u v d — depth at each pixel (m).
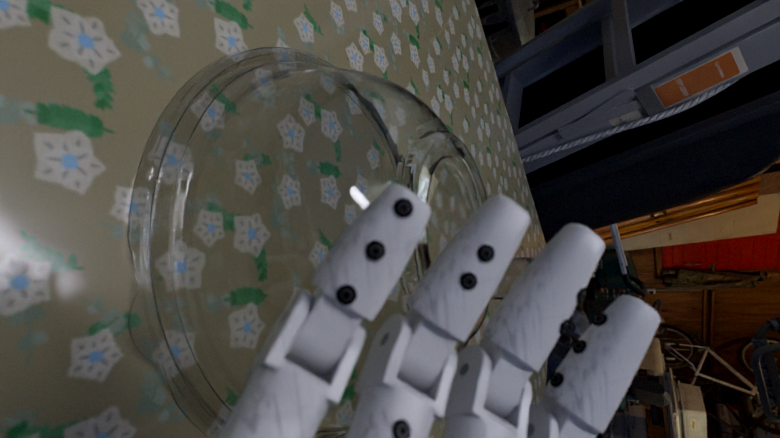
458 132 0.444
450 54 0.446
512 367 0.086
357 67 0.284
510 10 1.606
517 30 1.646
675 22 1.151
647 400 4.080
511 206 0.082
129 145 0.148
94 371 0.132
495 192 0.543
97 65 0.142
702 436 4.408
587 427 0.088
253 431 0.059
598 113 0.902
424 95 0.376
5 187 0.118
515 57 1.310
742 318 5.192
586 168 0.948
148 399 0.146
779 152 0.827
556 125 0.960
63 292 0.127
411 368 0.078
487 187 0.515
